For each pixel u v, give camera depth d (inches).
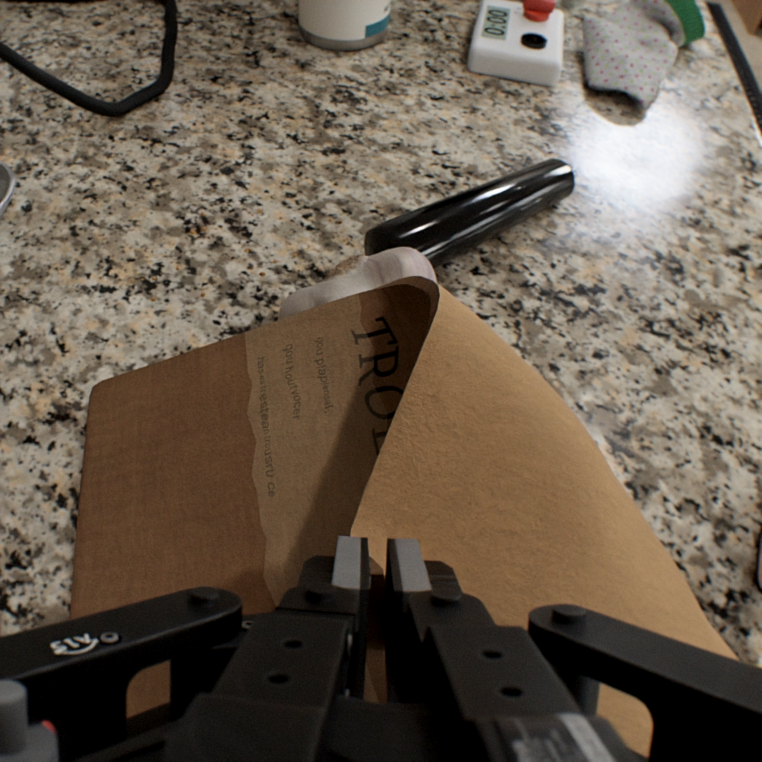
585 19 16.74
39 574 9.55
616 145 14.39
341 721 2.63
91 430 10.73
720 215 12.79
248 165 14.83
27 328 12.48
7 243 13.98
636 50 15.58
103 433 10.56
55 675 3.04
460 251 12.01
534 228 12.96
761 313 11.17
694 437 9.84
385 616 5.06
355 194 13.96
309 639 2.99
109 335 12.21
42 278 13.24
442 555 6.19
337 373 8.96
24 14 20.80
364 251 12.32
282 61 17.45
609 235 12.68
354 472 8.25
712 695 2.50
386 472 6.67
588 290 11.88
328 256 12.93
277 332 9.76
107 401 10.89
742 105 15.14
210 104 16.45
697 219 12.77
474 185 13.86
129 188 14.70
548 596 5.62
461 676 2.56
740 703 2.38
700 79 15.92
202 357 10.31
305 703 2.39
